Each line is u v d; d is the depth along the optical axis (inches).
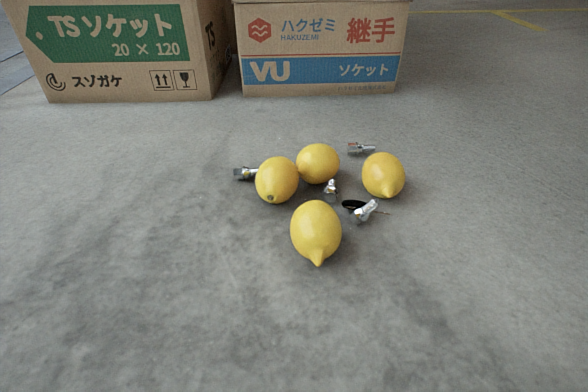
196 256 16.11
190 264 15.73
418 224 17.68
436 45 44.02
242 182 20.73
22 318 13.62
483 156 22.81
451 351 12.39
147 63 28.29
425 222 17.80
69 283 14.94
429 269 15.36
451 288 14.54
